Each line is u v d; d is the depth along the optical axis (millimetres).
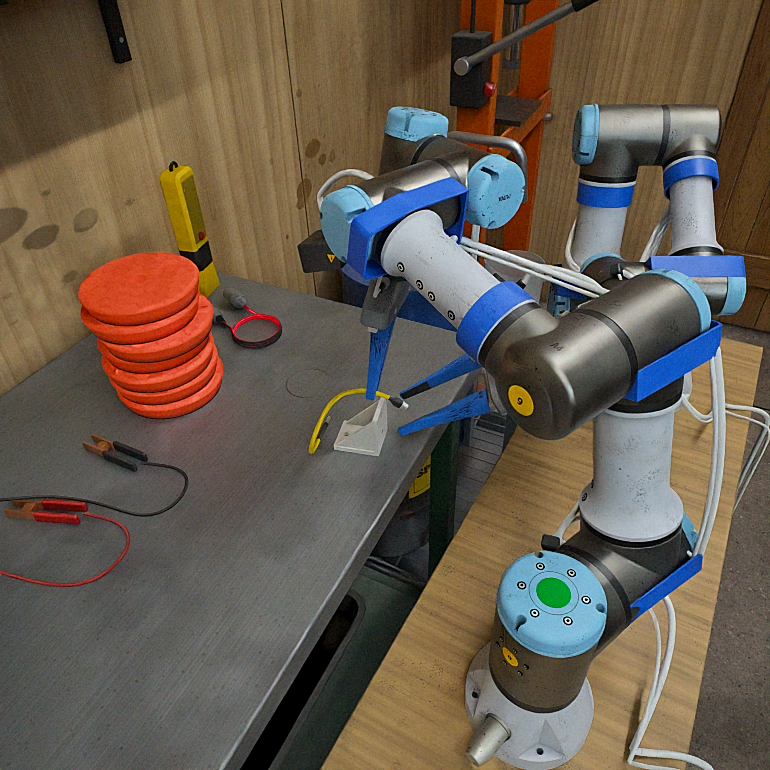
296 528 730
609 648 706
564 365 419
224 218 1277
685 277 494
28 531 738
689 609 740
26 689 597
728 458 918
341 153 1615
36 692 594
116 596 669
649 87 2070
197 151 1161
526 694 563
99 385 940
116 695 590
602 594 531
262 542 717
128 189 1043
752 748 1362
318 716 1244
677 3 1907
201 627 640
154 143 1067
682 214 784
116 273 827
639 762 618
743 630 1565
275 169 1386
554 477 900
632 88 2093
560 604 524
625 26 2000
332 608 678
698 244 758
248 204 1334
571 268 893
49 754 553
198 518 745
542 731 597
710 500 554
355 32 1525
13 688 598
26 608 662
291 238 1514
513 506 862
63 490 784
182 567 694
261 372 953
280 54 1298
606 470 549
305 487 777
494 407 713
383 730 647
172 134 1097
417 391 827
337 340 1010
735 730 1390
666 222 843
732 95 1981
